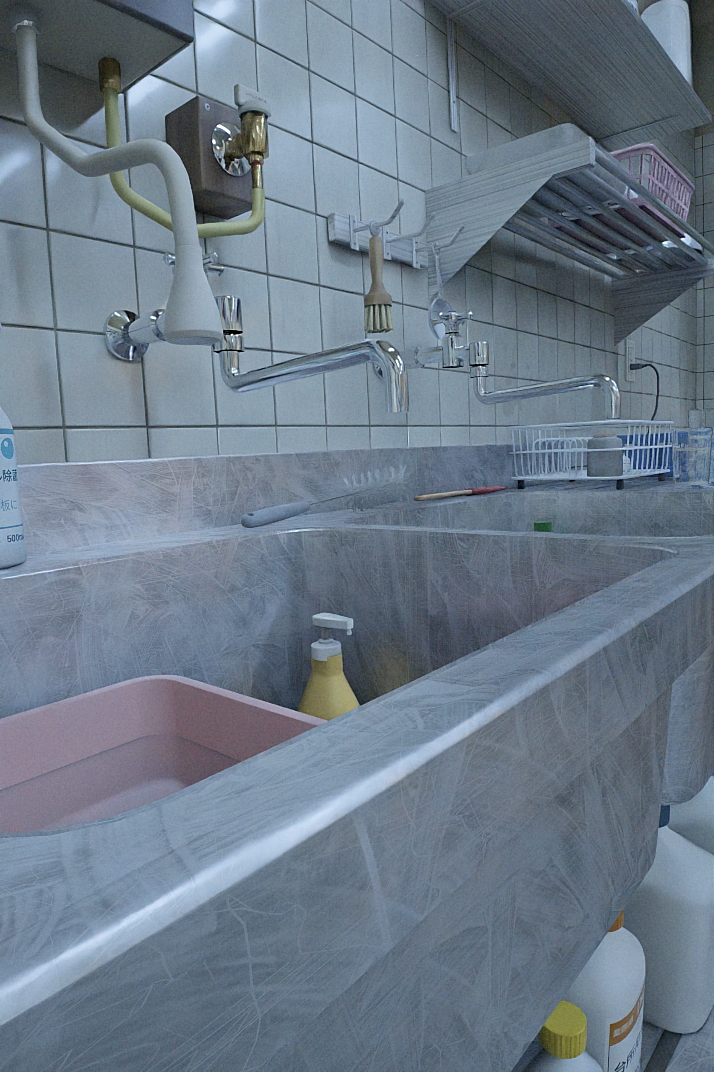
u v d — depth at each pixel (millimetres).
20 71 586
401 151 1129
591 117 1619
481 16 1209
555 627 321
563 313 1634
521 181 1064
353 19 1023
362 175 1058
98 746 584
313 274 989
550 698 256
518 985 355
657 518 1112
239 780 183
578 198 1206
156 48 658
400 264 1143
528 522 1245
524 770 243
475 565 681
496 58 1348
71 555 660
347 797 171
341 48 1007
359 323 1072
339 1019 236
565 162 1014
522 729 240
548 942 382
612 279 1851
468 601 690
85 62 673
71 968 116
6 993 108
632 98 1527
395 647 757
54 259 701
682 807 965
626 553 581
